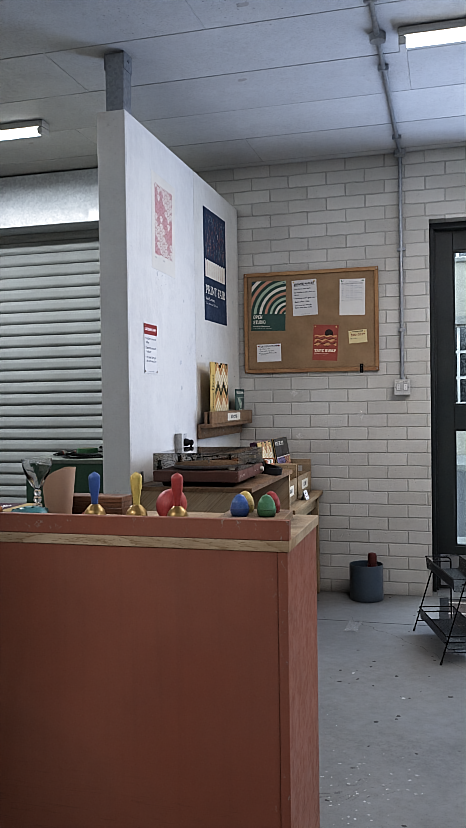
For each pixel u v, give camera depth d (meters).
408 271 4.440
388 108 3.762
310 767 1.722
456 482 4.565
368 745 2.538
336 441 4.569
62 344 4.955
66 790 1.635
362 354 4.505
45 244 4.967
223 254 4.399
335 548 4.584
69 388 4.943
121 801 1.603
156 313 3.374
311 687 1.744
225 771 1.542
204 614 1.547
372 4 2.727
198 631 1.551
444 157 4.374
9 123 3.877
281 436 4.655
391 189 4.455
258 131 4.057
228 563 1.531
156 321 3.373
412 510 4.462
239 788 1.535
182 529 1.553
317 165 4.564
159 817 1.581
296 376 4.623
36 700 1.650
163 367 3.452
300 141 4.221
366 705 2.870
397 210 4.449
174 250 3.604
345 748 2.518
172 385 3.563
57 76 3.339
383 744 2.544
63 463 3.245
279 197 4.627
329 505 4.588
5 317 5.053
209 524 1.538
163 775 1.577
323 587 4.607
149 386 3.287
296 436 4.631
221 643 1.539
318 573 4.537
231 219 4.575
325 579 4.603
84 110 3.729
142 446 3.205
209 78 3.381
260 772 1.523
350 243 4.523
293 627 1.548
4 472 5.083
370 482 4.522
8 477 5.074
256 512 1.753
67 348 4.944
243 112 3.787
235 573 1.528
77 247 4.909
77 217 4.648
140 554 1.580
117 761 1.603
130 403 3.088
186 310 3.765
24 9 2.769
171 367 3.552
